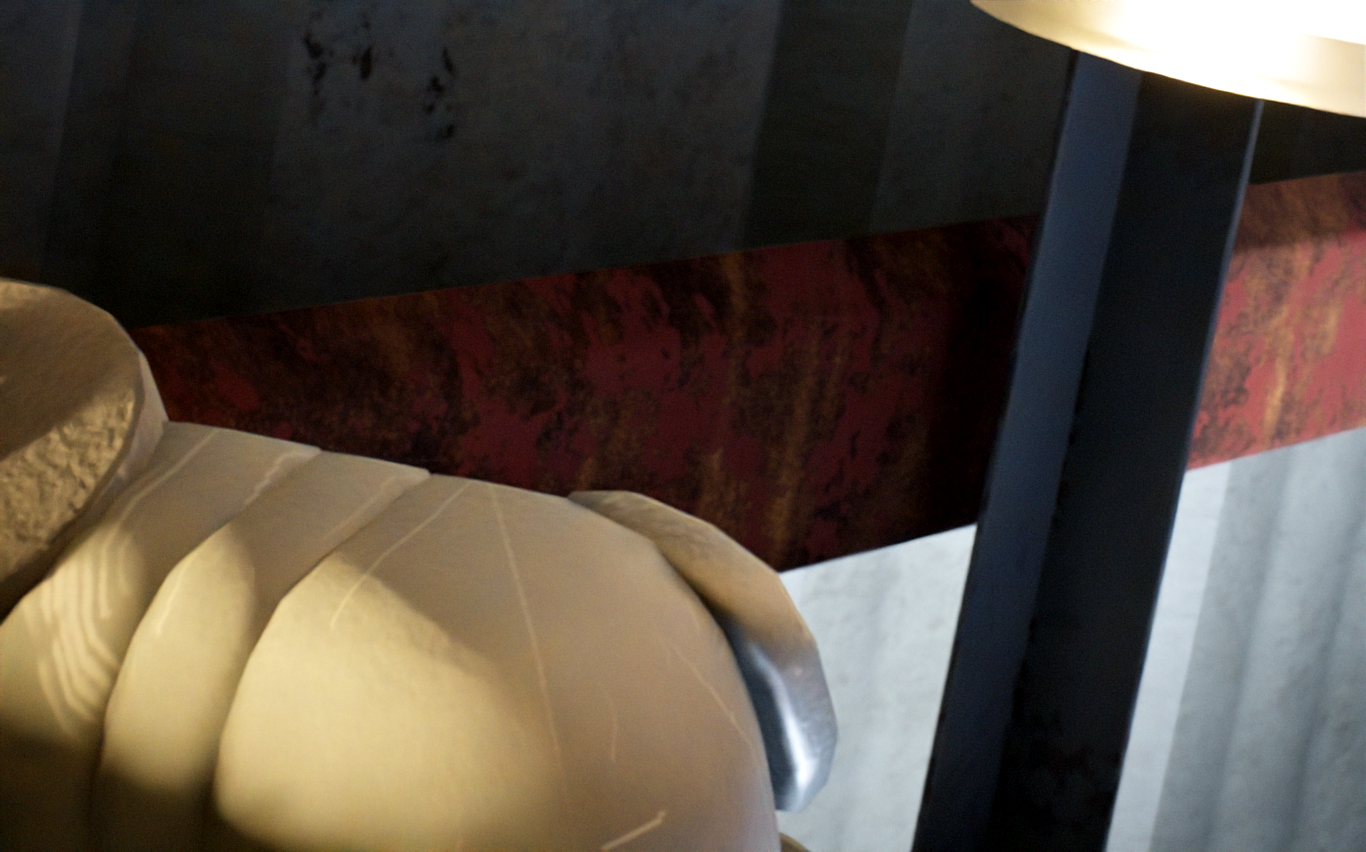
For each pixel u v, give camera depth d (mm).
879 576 1329
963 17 1285
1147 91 917
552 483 798
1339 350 1100
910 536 927
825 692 111
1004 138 1333
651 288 828
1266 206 1060
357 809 102
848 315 879
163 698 106
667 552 110
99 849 107
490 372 773
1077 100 894
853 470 896
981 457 944
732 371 844
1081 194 907
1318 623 1645
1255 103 900
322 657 105
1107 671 926
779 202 1265
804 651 110
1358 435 1631
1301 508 1608
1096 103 902
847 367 883
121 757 106
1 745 108
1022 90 1332
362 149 1044
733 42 1176
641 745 104
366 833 102
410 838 102
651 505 112
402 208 1072
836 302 878
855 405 890
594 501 113
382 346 752
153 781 105
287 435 724
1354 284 1097
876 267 898
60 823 107
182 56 1008
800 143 1262
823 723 111
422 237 1083
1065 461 932
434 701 103
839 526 897
